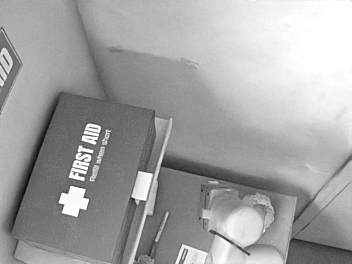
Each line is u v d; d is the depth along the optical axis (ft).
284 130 3.578
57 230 2.374
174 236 4.194
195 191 4.369
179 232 4.208
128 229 2.595
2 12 1.939
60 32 2.628
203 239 4.173
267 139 3.802
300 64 2.743
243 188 4.365
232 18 2.528
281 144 3.818
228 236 2.514
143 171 2.704
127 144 2.569
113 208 2.417
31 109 2.486
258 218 2.521
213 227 2.981
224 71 3.046
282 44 2.617
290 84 2.972
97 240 2.347
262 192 4.341
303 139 3.630
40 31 2.367
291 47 2.618
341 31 2.365
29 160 2.605
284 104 3.222
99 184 2.475
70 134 2.607
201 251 4.121
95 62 3.376
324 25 2.363
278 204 4.285
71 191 2.462
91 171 2.508
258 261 2.531
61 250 2.349
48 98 2.685
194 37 2.787
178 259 4.098
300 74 2.838
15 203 2.529
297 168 4.184
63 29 2.661
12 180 2.433
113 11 2.748
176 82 3.344
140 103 3.809
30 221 2.398
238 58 2.867
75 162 2.533
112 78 3.537
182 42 2.868
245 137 3.878
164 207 4.313
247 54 2.802
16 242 2.642
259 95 3.204
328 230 5.746
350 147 3.534
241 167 4.516
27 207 2.432
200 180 4.414
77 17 2.828
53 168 2.523
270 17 2.432
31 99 2.457
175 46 2.928
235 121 3.661
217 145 4.182
